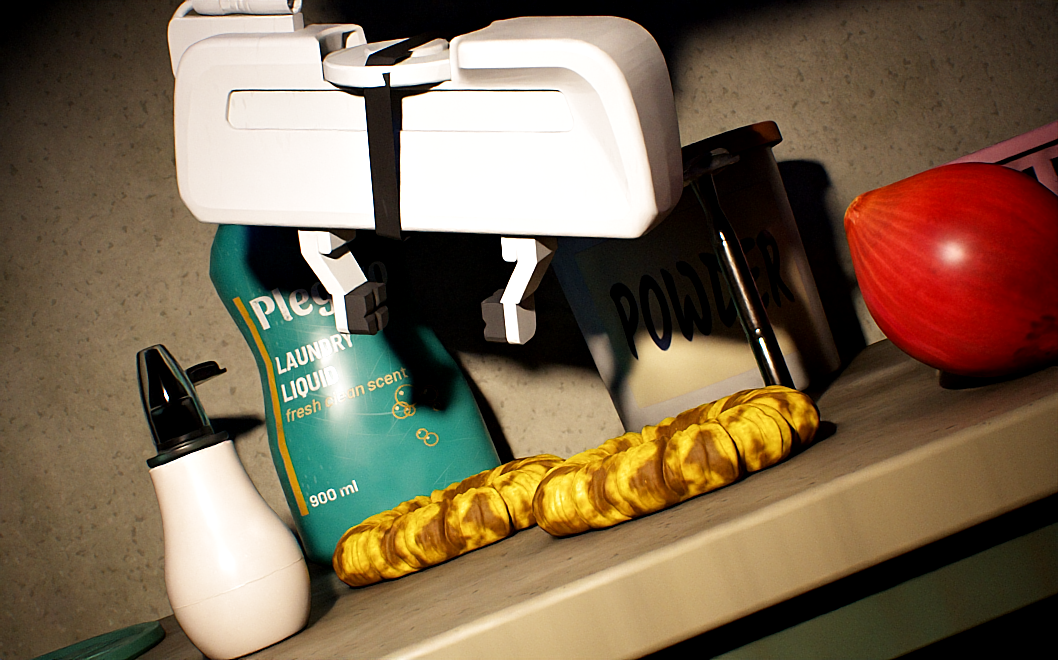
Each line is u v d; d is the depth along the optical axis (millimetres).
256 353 847
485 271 953
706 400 806
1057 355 561
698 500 567
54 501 936
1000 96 973
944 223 550
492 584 553
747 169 814
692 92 963
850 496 497
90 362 939
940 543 513
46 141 941
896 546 497
